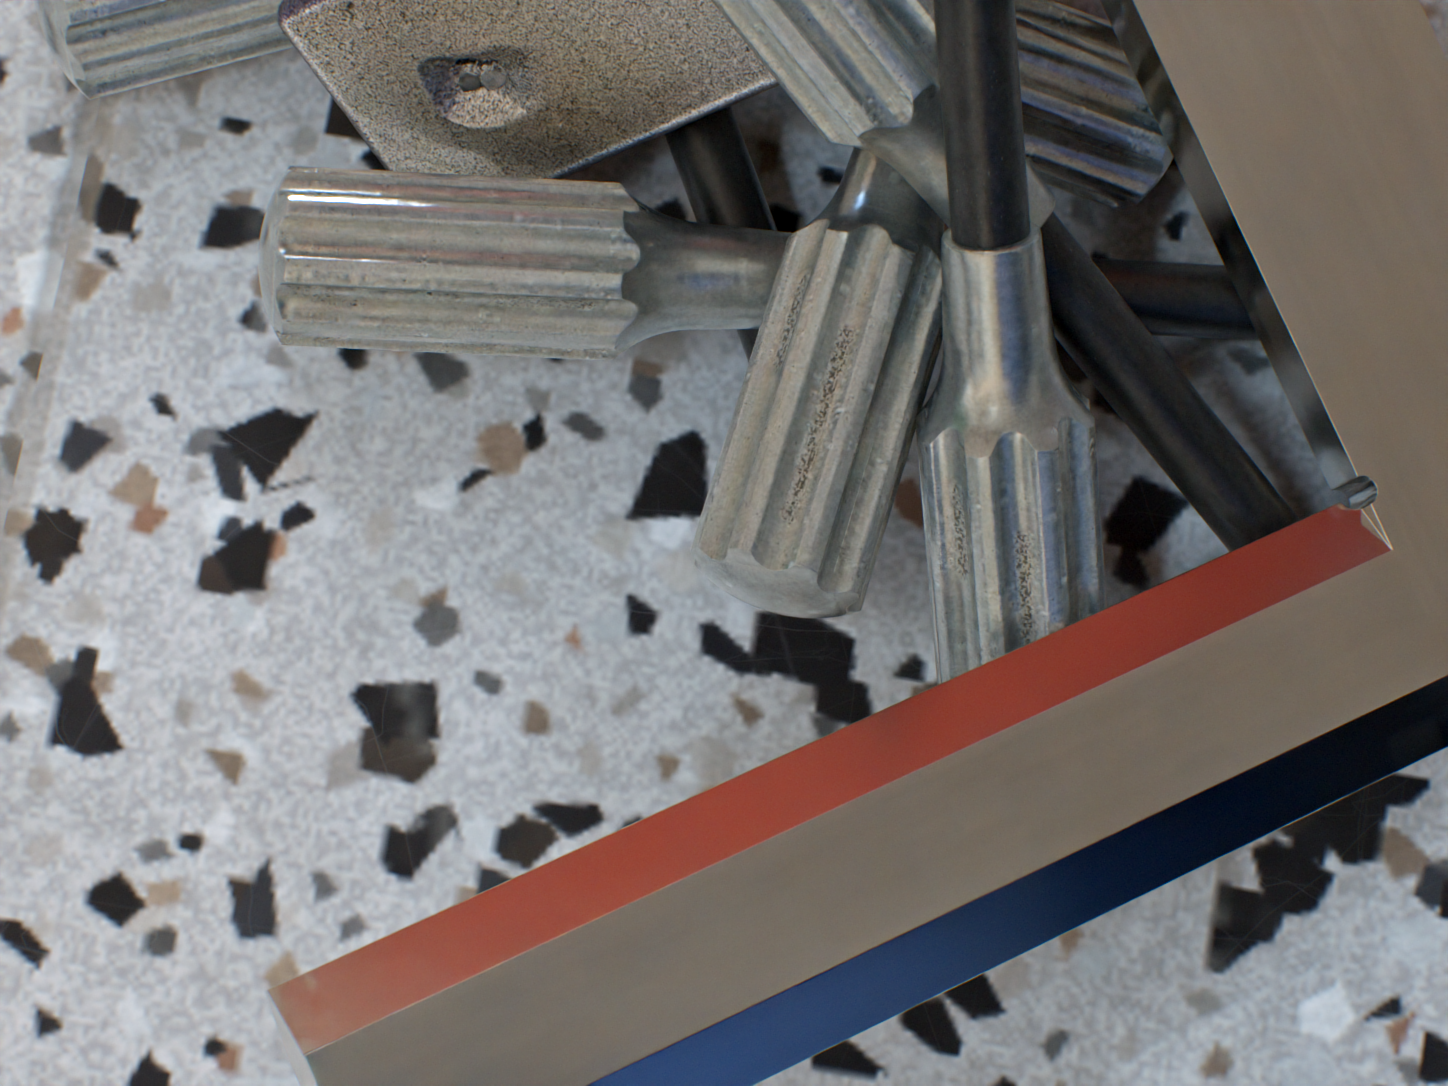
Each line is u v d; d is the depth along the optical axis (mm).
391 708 448
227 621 450
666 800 445
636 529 453
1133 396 431
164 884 442
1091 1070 438
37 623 450
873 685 449
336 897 442
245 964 440
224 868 443
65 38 449
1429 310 444
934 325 425
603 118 444
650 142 465
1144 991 440
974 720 418
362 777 446
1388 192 445
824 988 407
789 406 419
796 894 408
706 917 404
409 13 440
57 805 445
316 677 448
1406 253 444
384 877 443
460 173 452
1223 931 442
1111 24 446
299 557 452
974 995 440
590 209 434
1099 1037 439
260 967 440
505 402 457
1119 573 452
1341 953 442
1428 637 435
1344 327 440
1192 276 446
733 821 408
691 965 403
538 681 449
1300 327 438
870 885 410
